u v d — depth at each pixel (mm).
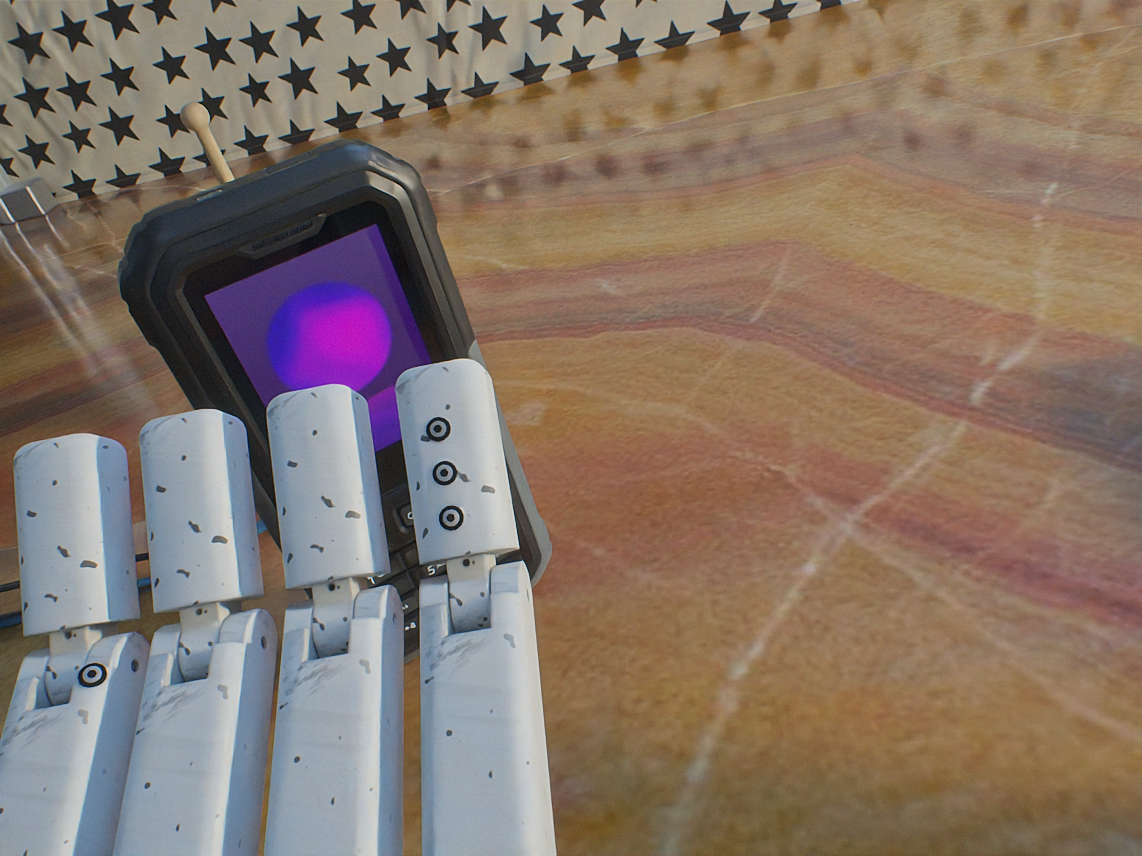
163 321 166
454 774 106
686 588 234
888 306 324
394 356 194
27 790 113
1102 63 469
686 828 180
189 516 125
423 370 126
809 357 309
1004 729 181
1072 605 202
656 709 206
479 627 121
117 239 655
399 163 178
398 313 190
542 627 235
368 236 180
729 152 495
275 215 168
